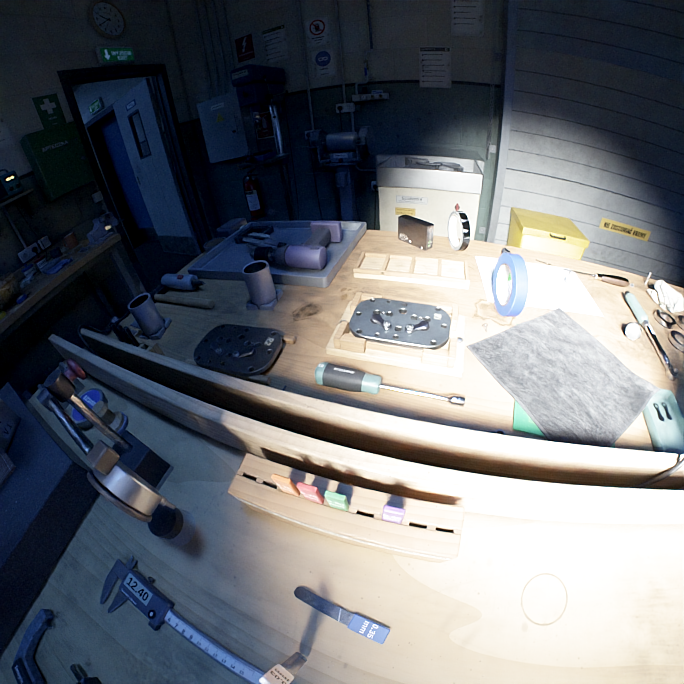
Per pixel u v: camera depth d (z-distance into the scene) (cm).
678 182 114.2
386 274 63.7
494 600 18.1
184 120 206.3
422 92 159.1
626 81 93.2
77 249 118.7
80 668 11.8
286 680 10.8
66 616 15.2
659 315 46.7
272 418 38.7
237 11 134.4
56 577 18.0
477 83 141.8
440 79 148.1
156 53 147.0
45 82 86.5
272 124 191.2
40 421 29.2
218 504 27.5
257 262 58.6
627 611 13.4
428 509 20.5
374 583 21.0
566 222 155.8
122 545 22.6
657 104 91.9
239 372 44.8
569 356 42.4
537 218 158.8
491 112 153.0
